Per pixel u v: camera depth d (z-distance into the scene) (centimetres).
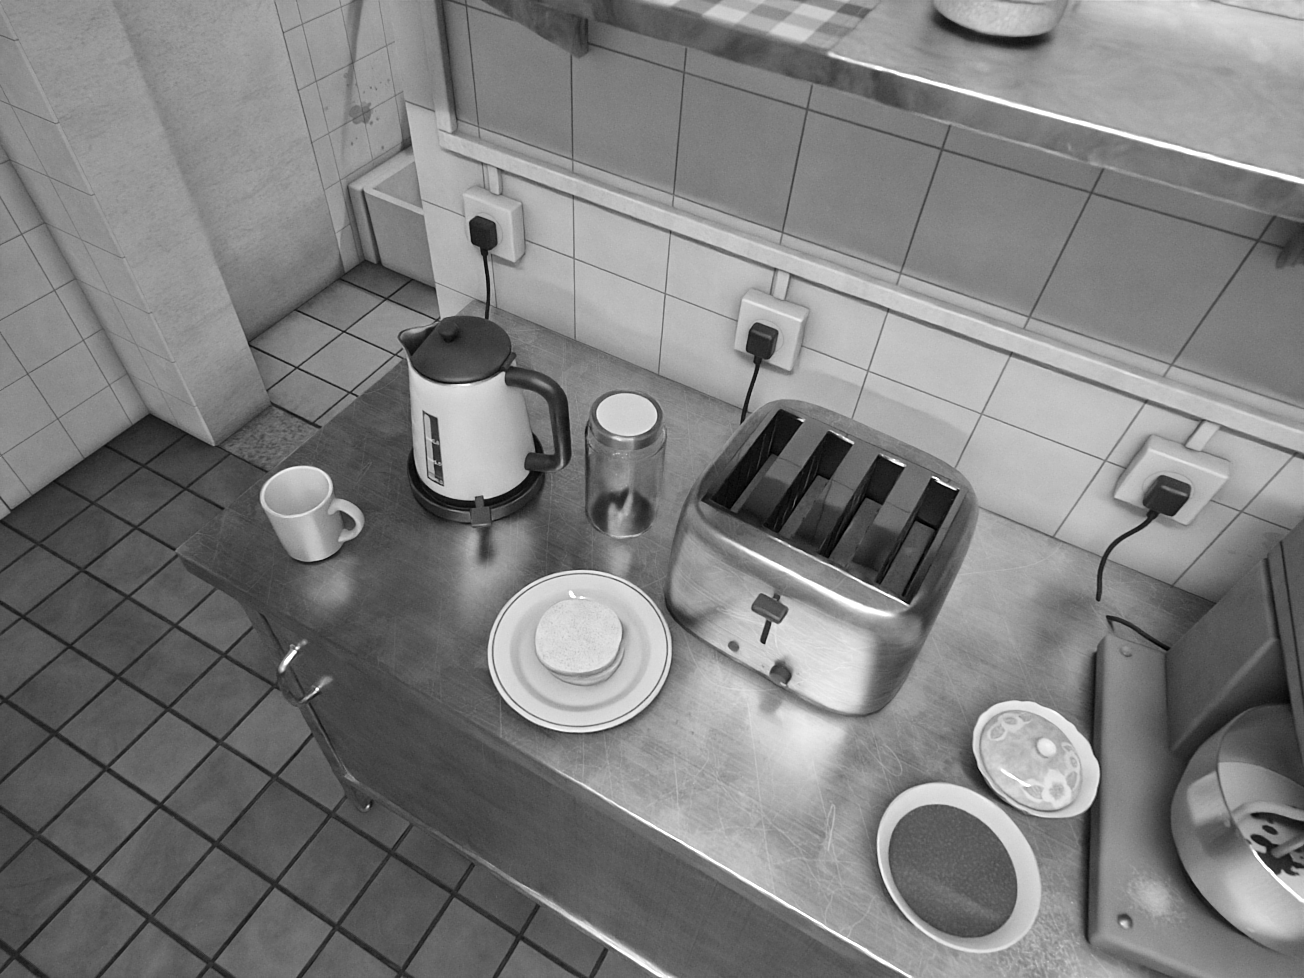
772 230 104.3
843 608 83.0
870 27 63.2
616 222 115.3
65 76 165.3
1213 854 73.1
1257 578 84.6
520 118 111.8
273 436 239.3
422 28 110.2
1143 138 54.3
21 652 192.6
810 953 98.6
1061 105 56.5
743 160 100.1
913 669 99.9
